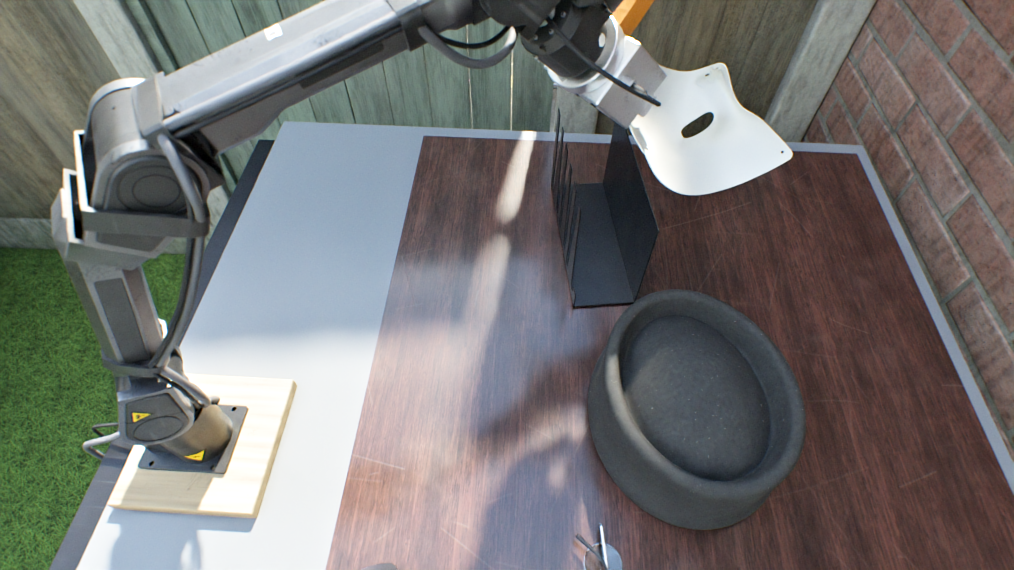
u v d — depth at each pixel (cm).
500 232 86.2
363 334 75.7
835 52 121.5
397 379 71.5
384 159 96.2
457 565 58.8
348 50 36.7
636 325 65.8
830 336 75.3
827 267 82.3
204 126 34.2
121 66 132.5
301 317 77.3
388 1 36.1
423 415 68.6
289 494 63.3
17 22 128.1
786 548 59.9
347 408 69.4
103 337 45.1
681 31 122.7
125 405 49.3
